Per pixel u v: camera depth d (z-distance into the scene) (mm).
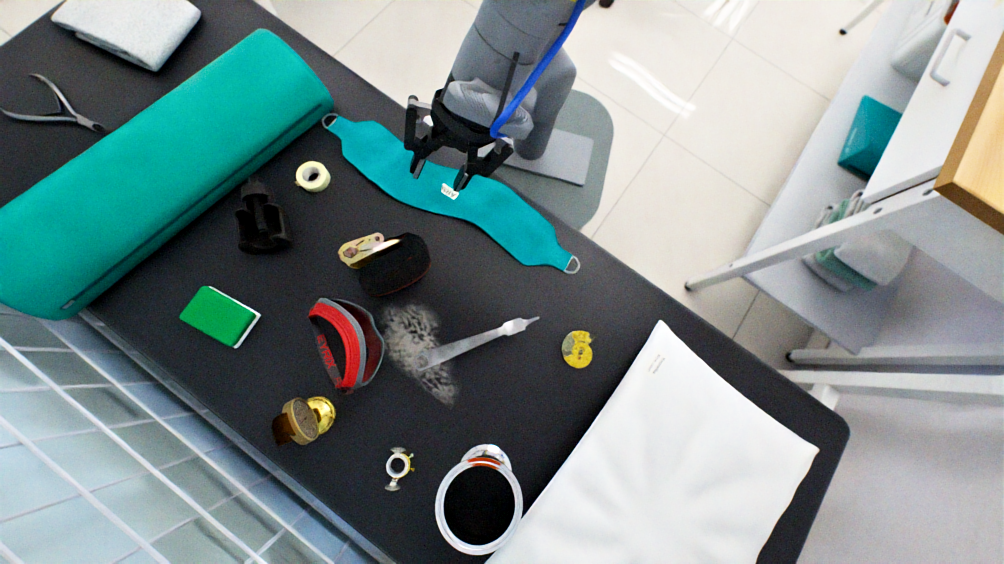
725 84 1561
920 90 803
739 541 570
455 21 1524
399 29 1494
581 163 1075
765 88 1572
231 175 687
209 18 799
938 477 784
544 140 979
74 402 562
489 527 543
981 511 698
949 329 953
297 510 805
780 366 1304
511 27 330
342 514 612
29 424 568
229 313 641
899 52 1282
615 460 584
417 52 1477
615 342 709
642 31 1589
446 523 505
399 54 1468
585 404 680
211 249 692
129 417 717
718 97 1543
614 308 724
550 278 729
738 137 1506
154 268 675
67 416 626
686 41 1596
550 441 661
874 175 754
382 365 669
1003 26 701
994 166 577
